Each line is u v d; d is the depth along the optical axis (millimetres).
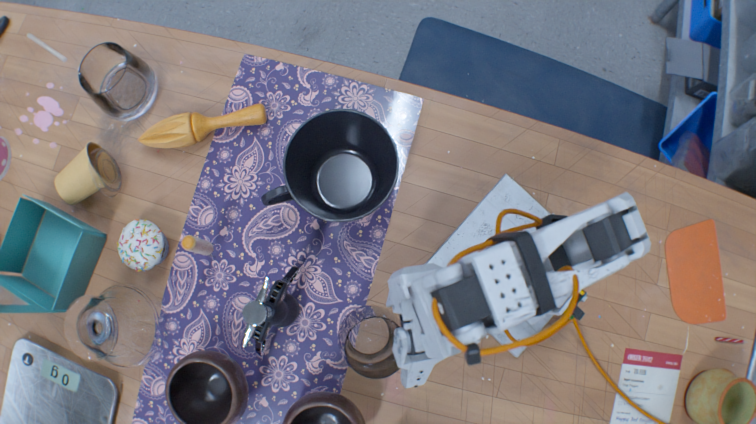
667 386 613
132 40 682
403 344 418
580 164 656
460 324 343
